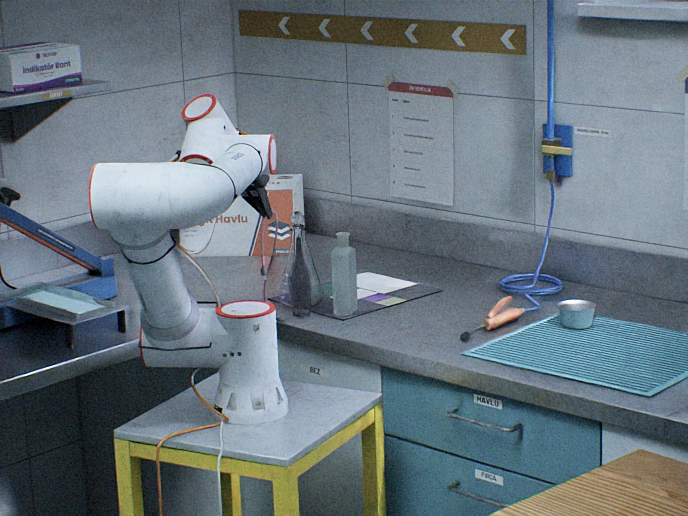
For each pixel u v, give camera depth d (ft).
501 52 12.017
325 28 13.260
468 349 10.403
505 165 12.222
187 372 12.250
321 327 11.020
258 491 11.838
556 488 7.372
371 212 13.265
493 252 12.422
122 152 13.338
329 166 13.572
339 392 10.318
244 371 9.758
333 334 10.846
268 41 13.781
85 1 12.828
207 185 8.723
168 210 8.686
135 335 10.997
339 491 11.203
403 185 12.996
